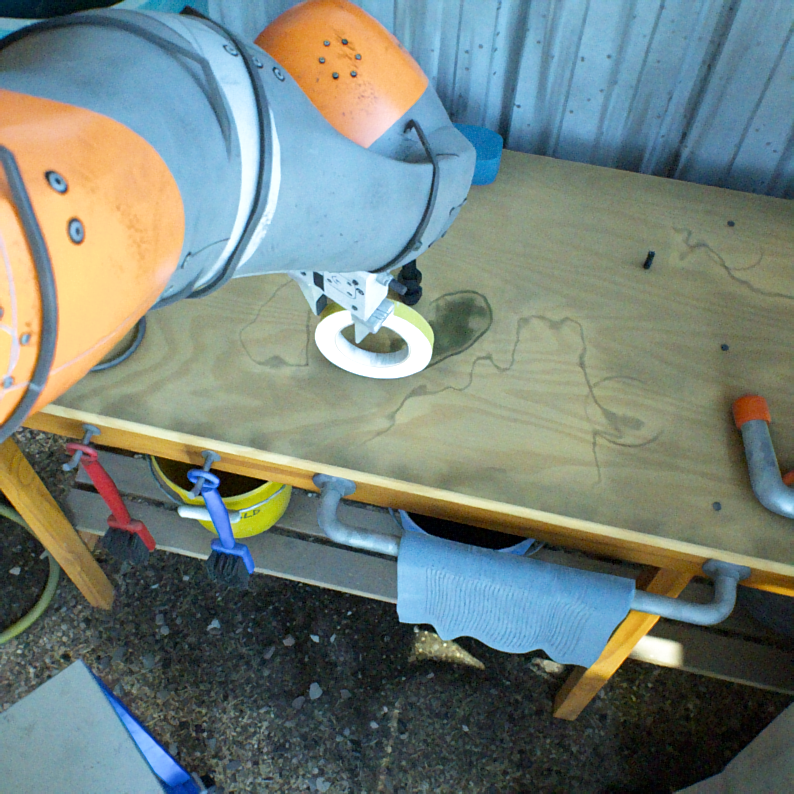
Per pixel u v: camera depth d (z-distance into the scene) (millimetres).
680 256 1099
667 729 1647
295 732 1627
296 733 1626
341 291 807
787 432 975
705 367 1016
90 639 1703
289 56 547
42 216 264
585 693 1491
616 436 968
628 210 1137
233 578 1195
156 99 359
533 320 1045
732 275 1086
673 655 1412
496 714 1650
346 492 996
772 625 1421
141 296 337
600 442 964
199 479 984
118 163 308
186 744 1617
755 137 1160
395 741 1622
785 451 963
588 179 1163
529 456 953
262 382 993
